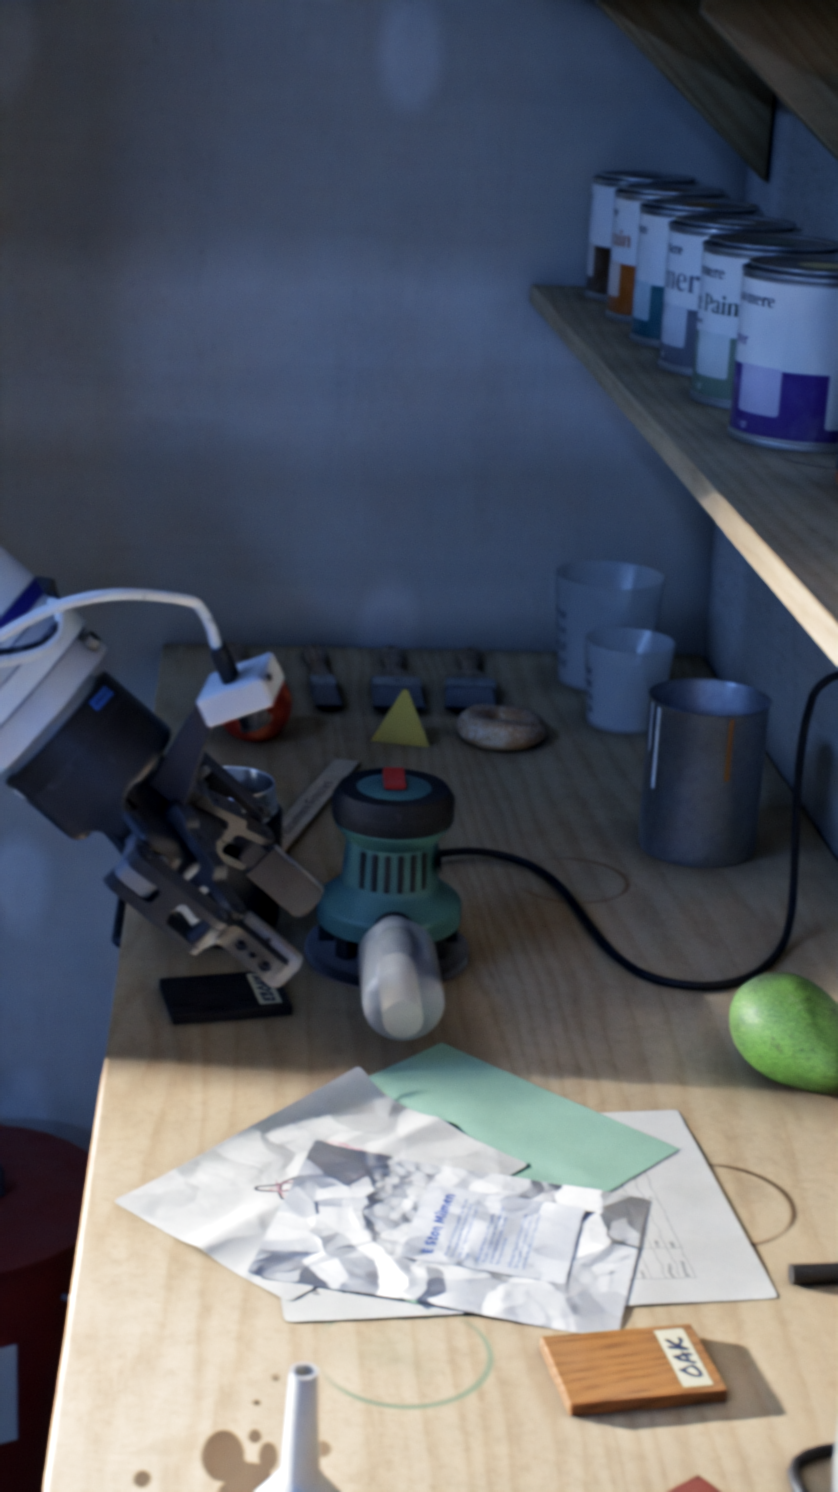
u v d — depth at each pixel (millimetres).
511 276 2275
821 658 1927
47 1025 2523
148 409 2296
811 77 1617
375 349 2291
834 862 1847
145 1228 1263
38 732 1036
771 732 2104
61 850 2452
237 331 2275
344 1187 1310
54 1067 2541
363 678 2279
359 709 2182
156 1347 1154
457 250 2263
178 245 2242
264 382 2294
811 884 1799
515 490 2351
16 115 2190
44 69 2177
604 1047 1505
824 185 1947
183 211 2231
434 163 2232
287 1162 1337
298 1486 942
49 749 1048
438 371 2303
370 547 2361
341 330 2282
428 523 2356
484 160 2234
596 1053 1496
